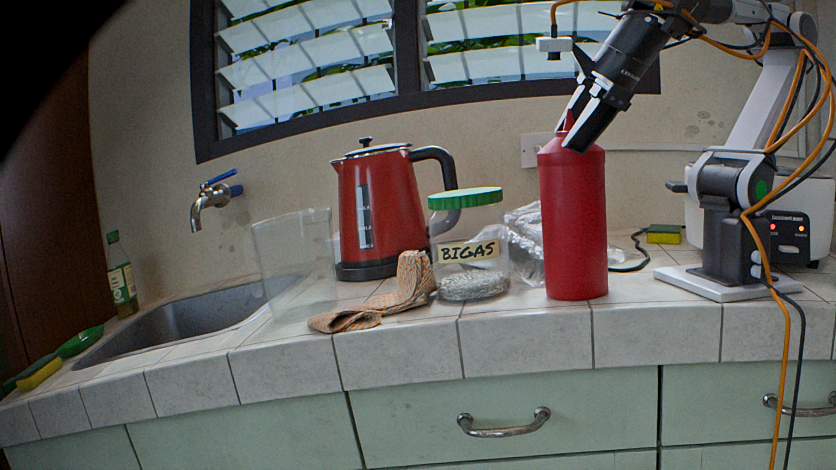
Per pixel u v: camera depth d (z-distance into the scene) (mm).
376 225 845
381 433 736
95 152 860
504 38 3668
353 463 756
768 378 737
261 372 652
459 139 1021
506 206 1108
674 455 789
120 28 693
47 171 713
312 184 1030
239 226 1051
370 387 680
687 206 863
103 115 814
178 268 1074
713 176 666
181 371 635
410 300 696
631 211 1133
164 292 1097
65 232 835
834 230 1047
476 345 664
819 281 783
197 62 815
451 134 1014
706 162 682
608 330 668
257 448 729
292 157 990
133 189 943
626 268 811
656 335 675
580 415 746
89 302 972
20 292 717
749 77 978
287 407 702
